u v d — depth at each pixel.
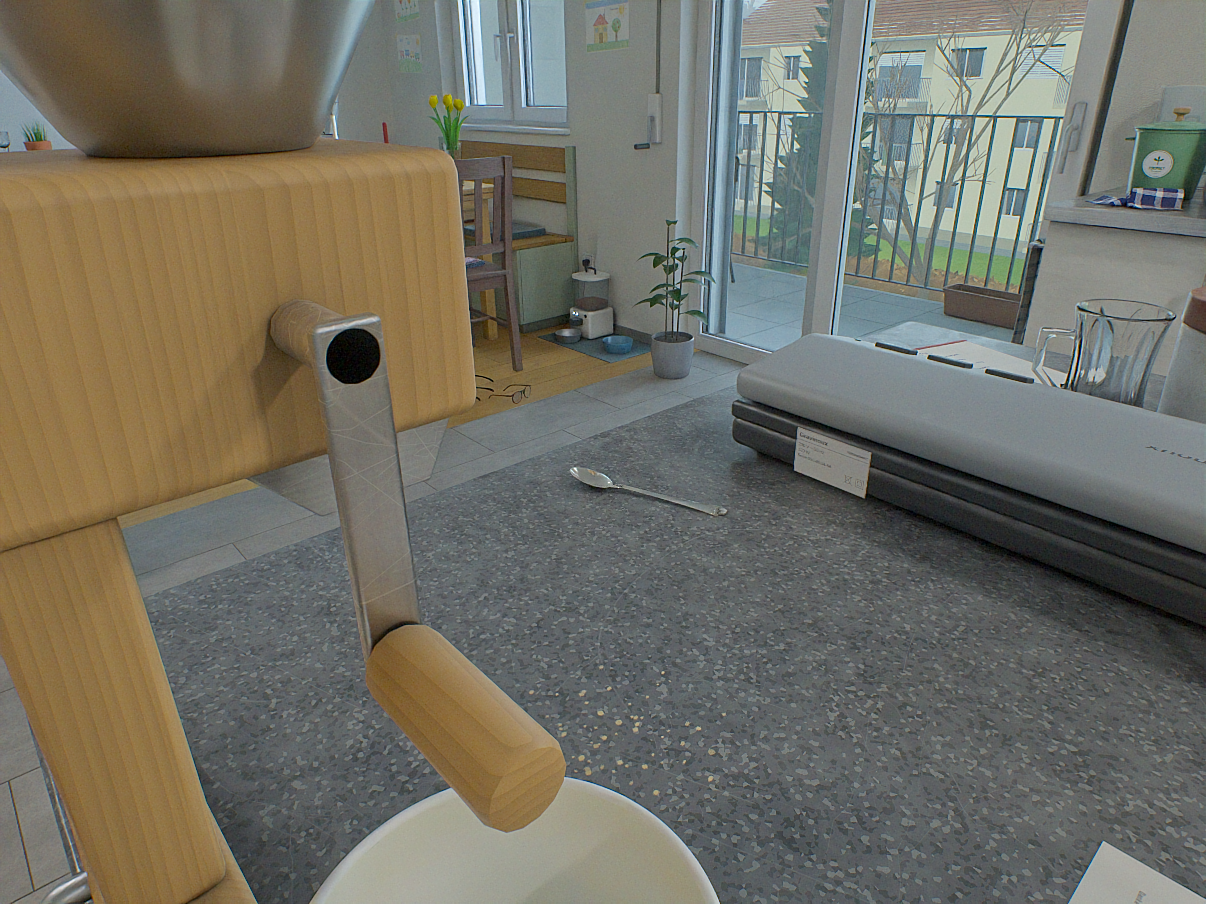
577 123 3.882
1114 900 0.281
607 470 0.599
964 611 0.435
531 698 0.377
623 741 0.352
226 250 0.198
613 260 3.970
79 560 0.207
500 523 0.528
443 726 0.193
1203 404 0.616
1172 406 0.643
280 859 0.300
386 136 3.661
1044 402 0.512
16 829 1.382
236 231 0.199
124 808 0.237
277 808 0.321
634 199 3.735
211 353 0.204
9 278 0.171
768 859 0.297
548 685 0.385
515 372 3.559
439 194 0.232
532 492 0.568
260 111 0.205
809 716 0.364
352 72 4.934
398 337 0.238
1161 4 2.068
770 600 0.446
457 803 0.247
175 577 2.092
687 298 3.790
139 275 0.187
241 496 2.503
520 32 4.150
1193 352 0.618
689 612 0.437
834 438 0.551
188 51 0.185
